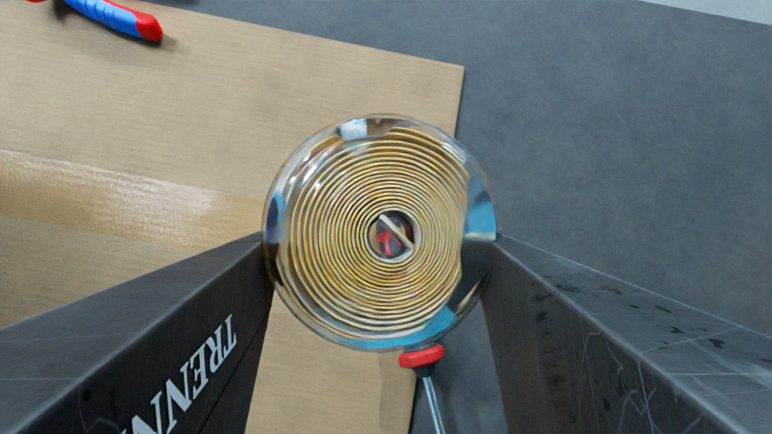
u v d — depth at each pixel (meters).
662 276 0.314
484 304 0.107
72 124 0.306
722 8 1.469
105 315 0.054
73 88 0.312
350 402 0.278
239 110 0.316
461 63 0.342
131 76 0.317
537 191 0.322
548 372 0.067
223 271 0.075
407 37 0.344
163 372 0.054
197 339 0.064
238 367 0.083
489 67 0.343
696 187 0.331
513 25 0.353
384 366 0.284
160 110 0.312
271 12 0.341
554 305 0.065
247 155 0.309
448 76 0.334
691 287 0.314
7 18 0.320
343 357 0.283
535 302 0.073
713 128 0.344
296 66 0.327
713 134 0.342
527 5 0.358
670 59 0.355
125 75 0.317
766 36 0.366
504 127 0.332
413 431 0.280
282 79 0.324
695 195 0.330
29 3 0.324
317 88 0.324
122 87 0.314
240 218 0.299
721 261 0.319
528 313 0.076
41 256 0.285
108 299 0.060
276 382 0.277
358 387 0.280
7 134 0.301
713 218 0.327
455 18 0.350
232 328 0.079
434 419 0.259
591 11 0.360
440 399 0.285
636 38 0.357
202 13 0.332
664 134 0.340
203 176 0.304
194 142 0.309
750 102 0.351
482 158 0.325
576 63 0.348
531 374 0.074
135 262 0.288
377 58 0.333
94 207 0.294
